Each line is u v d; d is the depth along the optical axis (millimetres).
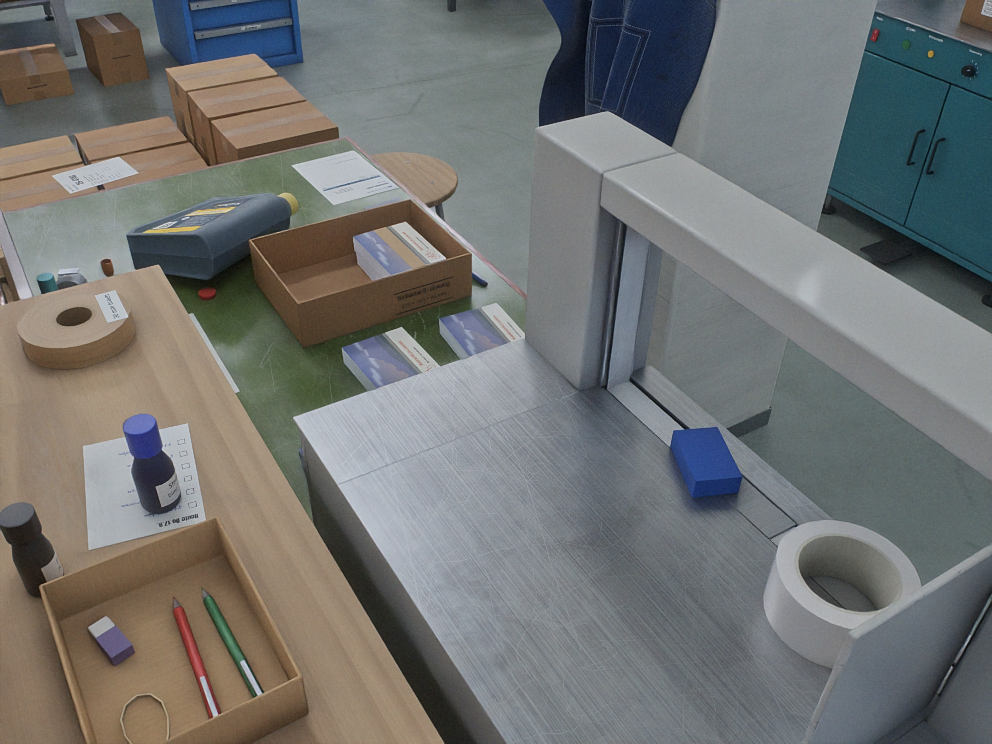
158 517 866
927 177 3166
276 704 680
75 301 1095
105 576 769
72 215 1784
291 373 1409
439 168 2495
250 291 1586
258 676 732
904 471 2492
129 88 4527
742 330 2312
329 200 1851
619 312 911
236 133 2638
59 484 898
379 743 692
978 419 554
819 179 2138
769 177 2038
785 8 1781
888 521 2346
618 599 750
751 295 691
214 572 813
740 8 1720
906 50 3085
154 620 772
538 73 4797
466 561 779
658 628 729
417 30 5303
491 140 4125
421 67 4831
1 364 1045
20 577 807
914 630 549
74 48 4858
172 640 757
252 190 1880
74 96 4435
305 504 1195
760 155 1981
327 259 1659
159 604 785
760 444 2566
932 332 623
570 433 909
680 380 2288
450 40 5177
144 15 5428
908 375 588
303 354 1448
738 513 829
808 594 696
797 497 846
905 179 3245
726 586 763
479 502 833
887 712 624
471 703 706
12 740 687
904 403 597
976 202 3037
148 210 1805
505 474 862
